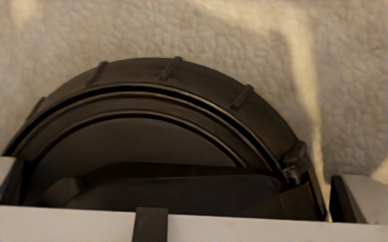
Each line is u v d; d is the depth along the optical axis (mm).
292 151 223
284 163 218
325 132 232
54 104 224
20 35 240
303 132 233
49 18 238
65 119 225
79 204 208
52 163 227
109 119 224
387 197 213
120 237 162
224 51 232
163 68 228
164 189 209
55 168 228
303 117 232
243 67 232
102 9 235
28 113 243
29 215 168
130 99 221
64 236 162
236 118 218
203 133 220
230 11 230
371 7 225
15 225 164
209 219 170
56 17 238
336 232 169
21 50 241
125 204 206
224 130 219
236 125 220
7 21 240
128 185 210
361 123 230
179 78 224
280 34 229
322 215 233
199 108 219
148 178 212
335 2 226
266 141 219
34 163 228
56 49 239
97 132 224
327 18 227
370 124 230
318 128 232
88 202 207
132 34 235
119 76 226
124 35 236
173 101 220
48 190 213
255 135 218
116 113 222
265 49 231
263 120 225
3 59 242
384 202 210
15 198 212
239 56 232
